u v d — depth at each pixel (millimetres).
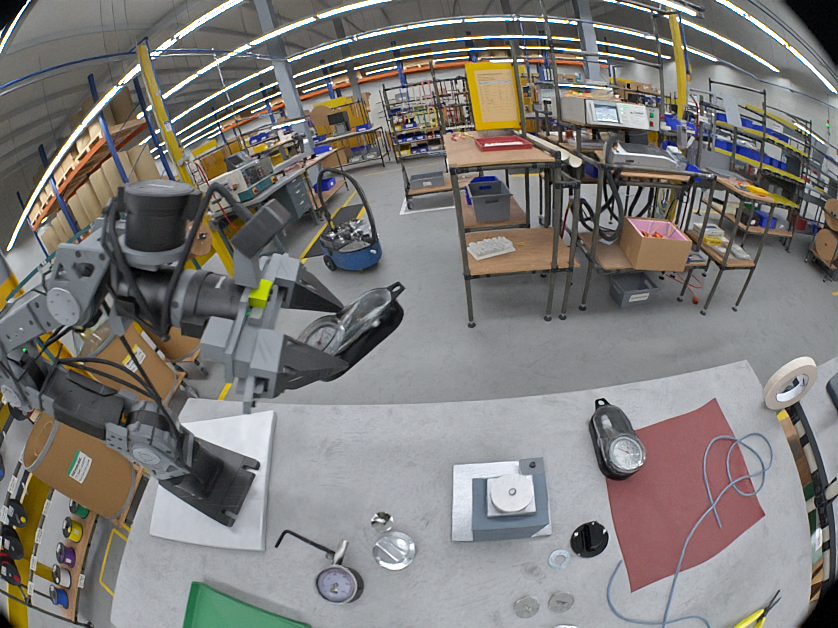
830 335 749
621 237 1444
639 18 4591
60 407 201
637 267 1287
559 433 387
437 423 446
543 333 1639
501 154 1222
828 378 184
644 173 1120
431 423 448
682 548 197
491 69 1246
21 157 3067
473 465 370
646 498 273
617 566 219
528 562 263
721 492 221
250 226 203
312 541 328
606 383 1296
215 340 196
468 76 1295
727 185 943
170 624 192
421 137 5616
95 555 784
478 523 223
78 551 660
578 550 251
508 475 232
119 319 200
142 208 157
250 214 210
